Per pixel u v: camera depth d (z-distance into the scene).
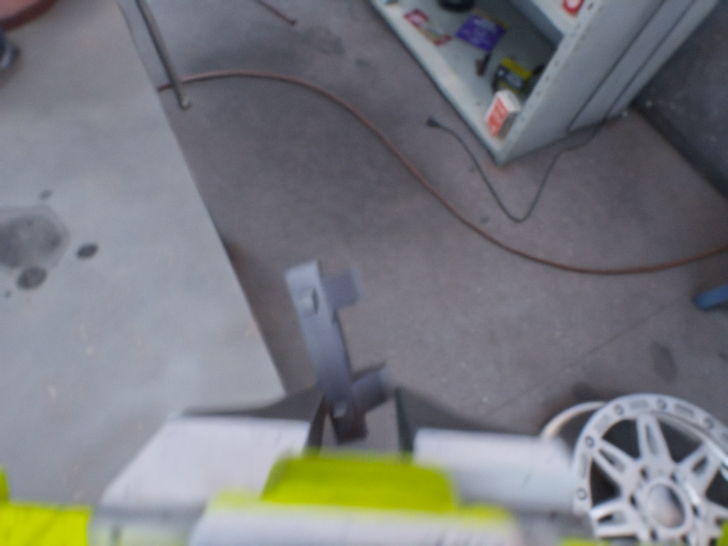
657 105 1.544
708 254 1.344
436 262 1.269
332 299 0.154
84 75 0.388
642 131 1.577
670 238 1.375
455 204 1.367
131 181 0.343
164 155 0.357
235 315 0.301
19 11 0.401
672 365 1.185
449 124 1.517
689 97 1.438
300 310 0.146
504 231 1.336
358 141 1.449
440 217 1.340
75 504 0.245
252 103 1.487
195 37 1.609
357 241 1.279
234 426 0.104
